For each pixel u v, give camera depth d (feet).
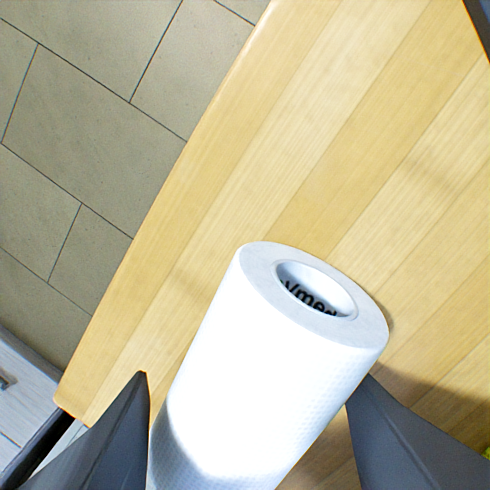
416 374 0.413
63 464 0.250
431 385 0.413
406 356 0.408
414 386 0.418
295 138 0.362
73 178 3.371
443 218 0.357
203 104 2.953
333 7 0.319
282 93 0.351
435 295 0.381
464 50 0.308
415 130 0.338
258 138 0.368
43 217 3.562
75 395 0.527
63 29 2.968
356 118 0.345
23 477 4.033
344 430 0.455
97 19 2.894
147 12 2.809
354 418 0.354
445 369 0.404
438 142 0.337
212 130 0.374
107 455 0.268
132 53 2.930
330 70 0.337
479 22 0.286
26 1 2.947
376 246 0.378
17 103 3.253
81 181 3.364
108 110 3.114
